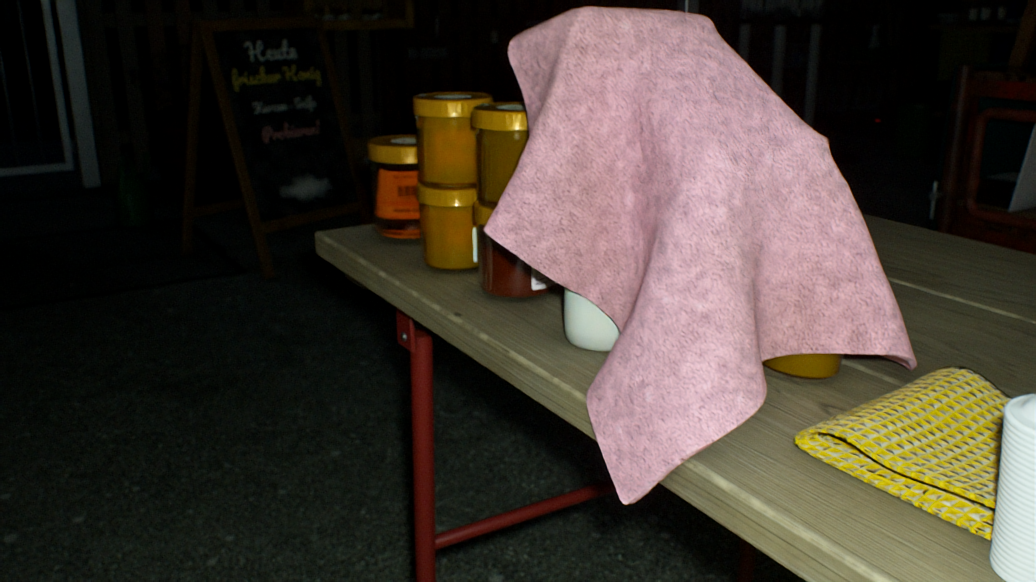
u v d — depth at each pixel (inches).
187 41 198.37
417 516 37.44
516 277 29.68
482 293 30.94
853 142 247.06
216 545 69.12
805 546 17.23
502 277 29.79
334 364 102.53
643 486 20.68
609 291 24.82
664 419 20.37
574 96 23.52
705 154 21.01
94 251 148.04
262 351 106.40
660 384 20.58
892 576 15.91
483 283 30.43
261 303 122.81
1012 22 208.60
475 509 73.66
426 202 32.49
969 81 83.45
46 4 184.53
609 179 24.06
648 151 23.09
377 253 35.76
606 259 24.65
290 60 138.63
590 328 25.57
